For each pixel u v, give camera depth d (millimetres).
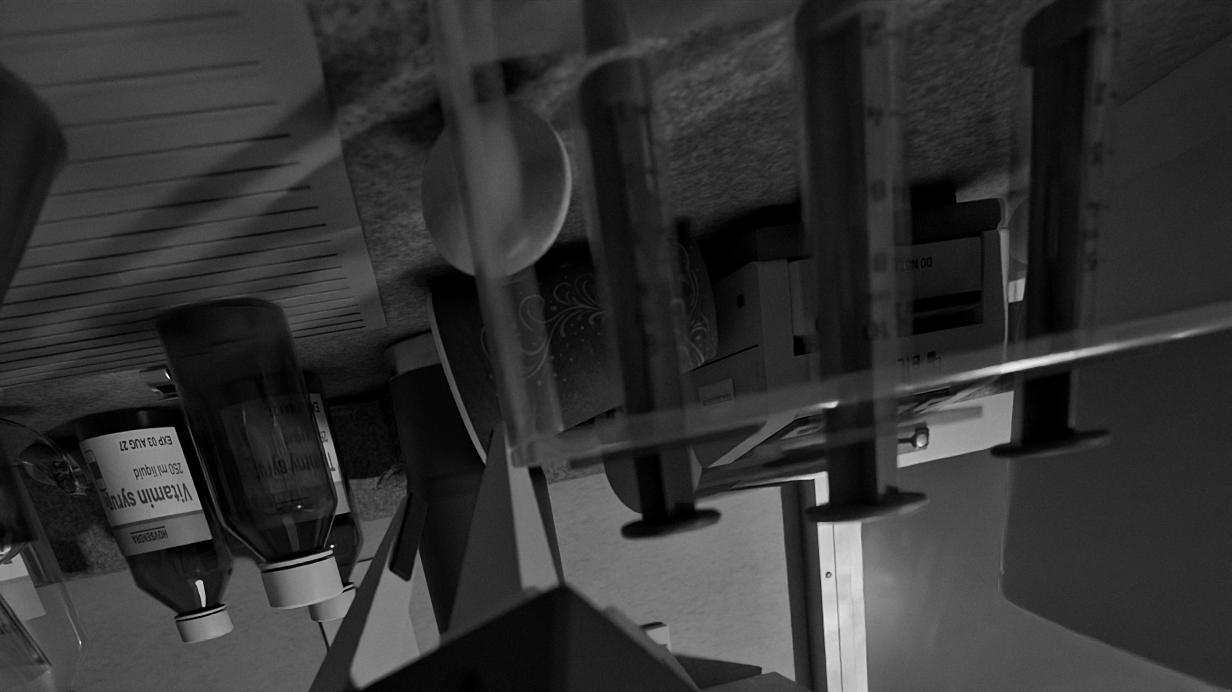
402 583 177
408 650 643
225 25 99
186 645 608
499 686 83
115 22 95
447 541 362
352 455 570
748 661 721
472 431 258
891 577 2470
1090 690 953
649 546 665
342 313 266
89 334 230
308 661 632
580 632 83
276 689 634
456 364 247
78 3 91
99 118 116
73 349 243
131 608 591
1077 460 230
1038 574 256
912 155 222
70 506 541
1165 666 200
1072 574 235
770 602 706
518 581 120
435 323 247
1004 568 285
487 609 122
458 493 351
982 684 2680
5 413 333
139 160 130
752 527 680
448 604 379
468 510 353
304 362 353
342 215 174
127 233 161
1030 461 258
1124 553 211
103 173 133
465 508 353
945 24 145
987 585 2558
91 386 313
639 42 129
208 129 125
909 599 2510
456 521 356
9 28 93
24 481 530
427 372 340
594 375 257
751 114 169
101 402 352
